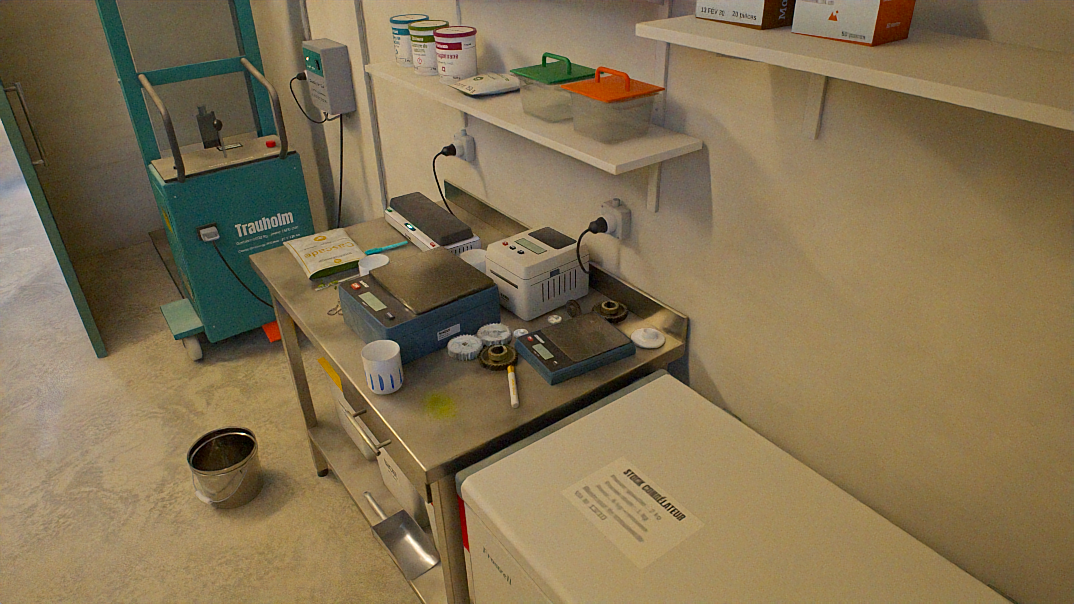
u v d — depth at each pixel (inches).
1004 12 35.04
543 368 58.87
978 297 40.93
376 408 56.43
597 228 64.06
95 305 139.80
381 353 59.13
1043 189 36.23
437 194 97.17
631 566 43.77
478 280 64.49
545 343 61.76
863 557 43.79
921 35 36.63
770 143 49.62
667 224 61.14
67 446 103.74
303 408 90.96
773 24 38.57
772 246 52.46
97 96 147.36
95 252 159.65
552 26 65.18
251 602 80.32
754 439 53.43
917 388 46.20
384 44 95.72
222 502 91.78
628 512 47.53
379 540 74.64
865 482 52.27
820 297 50.36
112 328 132.17
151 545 87.58
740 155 52.17
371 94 103.82
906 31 35.61
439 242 77.23
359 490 83.15
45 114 142.99
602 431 54.66
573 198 71.30
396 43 77.08
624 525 46.57
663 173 59.50
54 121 144.46
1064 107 24.87
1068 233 35.90
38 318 135.93
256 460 93.14
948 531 47.60
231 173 108.88
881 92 41.80
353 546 87.14
